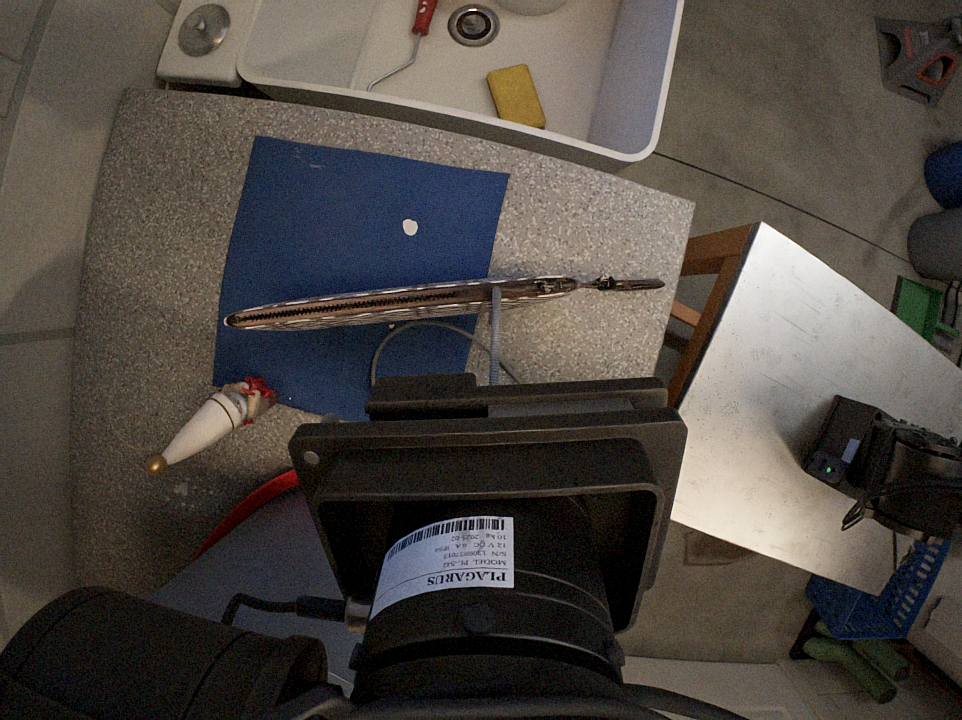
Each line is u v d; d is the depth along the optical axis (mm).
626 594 130
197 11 417
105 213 417
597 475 105
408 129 409
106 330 434
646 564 113
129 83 417
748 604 1463
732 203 1278
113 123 417
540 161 412
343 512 125
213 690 55
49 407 427
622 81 595
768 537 484
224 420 346
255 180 412
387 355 435
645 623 1468
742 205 1278
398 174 412
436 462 114
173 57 431
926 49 1024
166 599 245
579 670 70
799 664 1491
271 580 274
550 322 432
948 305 1308
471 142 410
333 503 119
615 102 613
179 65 433
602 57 718
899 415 464
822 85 1216
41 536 428
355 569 130
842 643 1434
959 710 1130
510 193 417
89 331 434
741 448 469
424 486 106
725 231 511
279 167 410
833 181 1261
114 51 375
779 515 480
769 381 459
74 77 339
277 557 304
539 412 128
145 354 438
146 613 68
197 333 435
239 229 418
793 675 1403
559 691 65
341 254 423
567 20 709
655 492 102
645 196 416
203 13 417
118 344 436
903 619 1363
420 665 70
